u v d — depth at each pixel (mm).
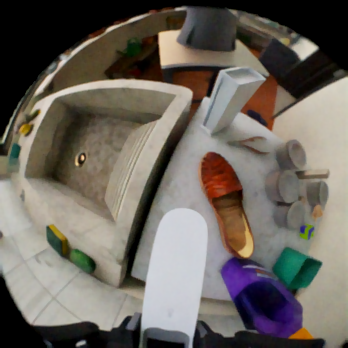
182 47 165
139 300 263
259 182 288
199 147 264
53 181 351
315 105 391
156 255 77
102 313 160
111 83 179
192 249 82
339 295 130
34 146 171
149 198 328
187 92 212
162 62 179
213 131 239
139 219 303
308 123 501
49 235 193
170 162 264
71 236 234
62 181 411
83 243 240
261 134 270
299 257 250
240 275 232
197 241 84
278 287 185
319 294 219
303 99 509
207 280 315
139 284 331
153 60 727
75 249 225
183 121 282
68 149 391
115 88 191
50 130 231
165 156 297
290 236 323
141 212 297
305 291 290
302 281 290
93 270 233
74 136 384
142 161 230
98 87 174
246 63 193
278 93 1013
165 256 78
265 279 207
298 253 265
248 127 265
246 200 291
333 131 294
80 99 217
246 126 265
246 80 98
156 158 232
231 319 290
